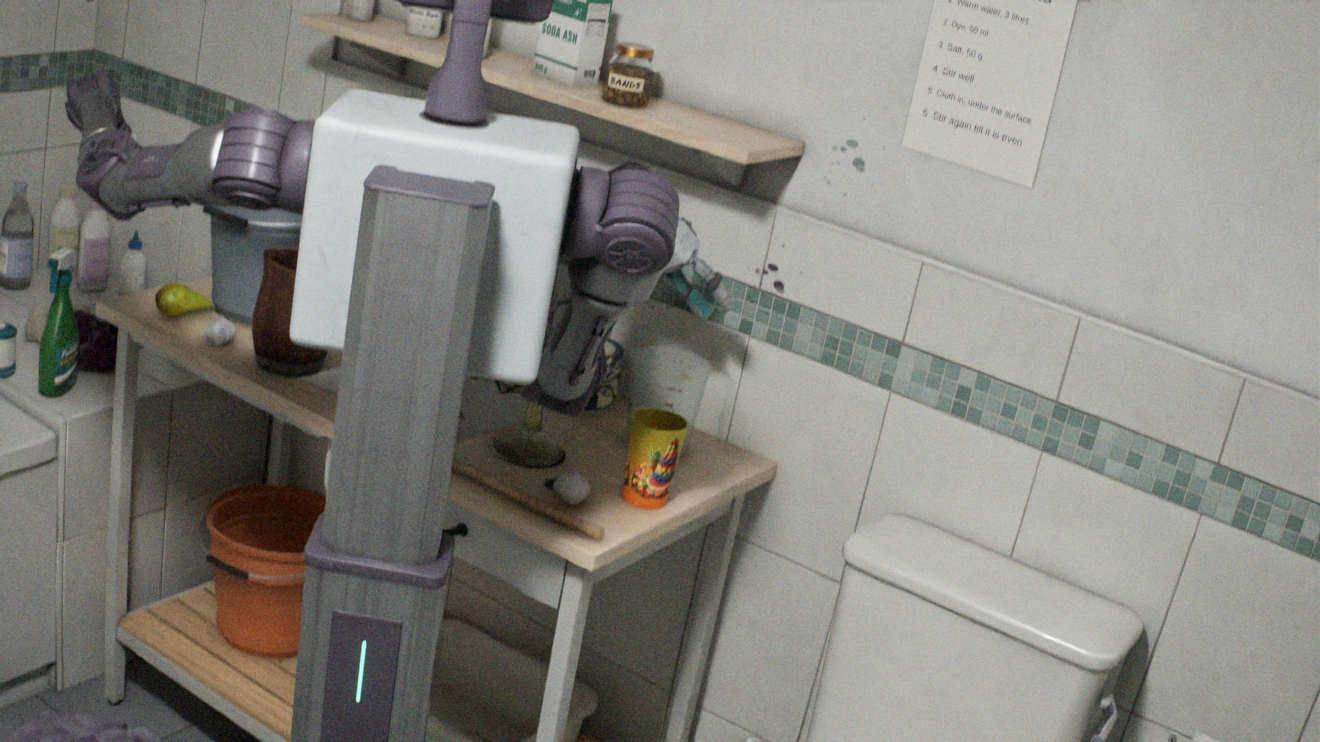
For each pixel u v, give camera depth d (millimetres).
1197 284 2062
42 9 3079
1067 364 2182
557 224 1709
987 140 2190
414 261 1610
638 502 2224
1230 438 2065
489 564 2214
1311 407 1993
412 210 1591
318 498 2902
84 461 2723
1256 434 2043
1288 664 2072
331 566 1713
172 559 3009
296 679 1791
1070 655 2051
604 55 2522
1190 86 2013
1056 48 2105
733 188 2438
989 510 2291
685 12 2423
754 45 2368
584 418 2495
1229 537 2091
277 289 2375
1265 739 2109
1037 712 2106
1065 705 2079
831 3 2283
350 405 1666
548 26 2440
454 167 1683
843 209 2341
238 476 3099
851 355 2371
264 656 2768
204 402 2945
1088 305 2156
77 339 2748
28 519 2647
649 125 2291
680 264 2246
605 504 2216
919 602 2175
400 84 2759
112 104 2202
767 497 2502
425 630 1755
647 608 2680
